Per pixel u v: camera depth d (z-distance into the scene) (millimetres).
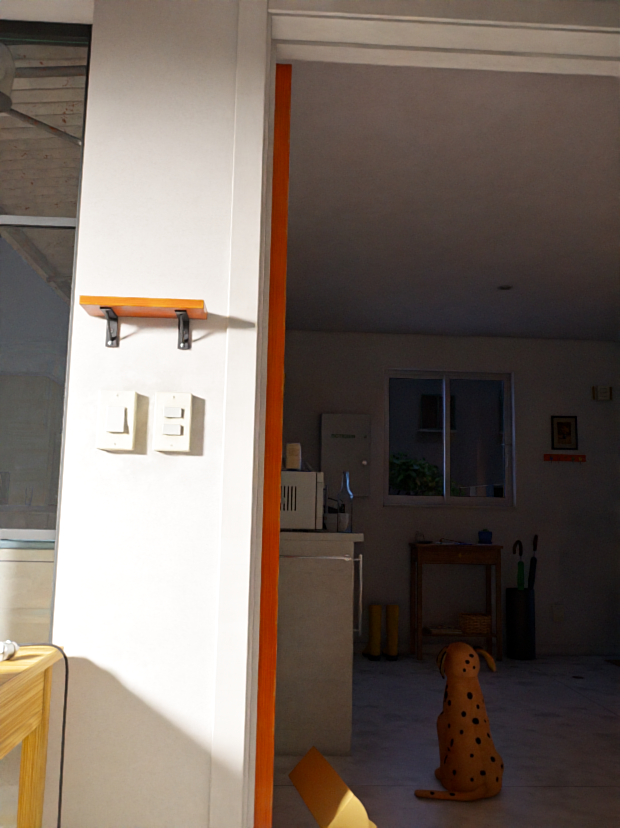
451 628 5403
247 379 1532
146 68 1624
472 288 4672
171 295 1560
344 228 3743
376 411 5764
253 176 1590
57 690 1446
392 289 4727
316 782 1733
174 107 1615
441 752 2844
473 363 5854
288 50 1753
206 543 1498
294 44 1731
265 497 1678
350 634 3195
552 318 5324
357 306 5126
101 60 1621
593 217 3542
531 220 3593
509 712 3888
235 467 1507
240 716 1445
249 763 1519
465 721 2789
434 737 3416
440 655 2936
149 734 1444
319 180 3214
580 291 4686
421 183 3221
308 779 1775
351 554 3239
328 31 1700
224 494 1499
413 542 5647
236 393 1527
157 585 1482
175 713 1452
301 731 3132
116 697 1450
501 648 5297
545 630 5612
